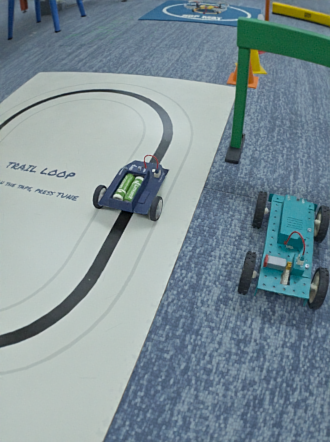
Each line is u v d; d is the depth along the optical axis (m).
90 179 0.564
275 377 0.340
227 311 0.402
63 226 0.497
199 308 0.407
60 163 0.597
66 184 0.558
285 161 0.589
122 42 1.050
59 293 0.421
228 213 0.508
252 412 0.314
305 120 0.686
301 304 0.401
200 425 0.309
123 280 0.433
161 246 0.467
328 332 0.370
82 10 1.379
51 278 0.436
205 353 0.367
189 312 0.404
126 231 0.487
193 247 0.469
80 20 1.358
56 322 0.393
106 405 0.324
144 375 0.352
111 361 0.360
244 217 0.502
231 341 0.375
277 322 0.387
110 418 0.313
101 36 1.122
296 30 0.407
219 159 0.594
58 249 0.468
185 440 0.297
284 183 0.550
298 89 0.793
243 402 0.323
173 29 1.145
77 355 0.365
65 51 1.032
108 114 0.703
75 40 1.116
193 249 0.466
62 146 0.632
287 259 0.404
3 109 0.765
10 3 1.152
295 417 0.302
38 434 0.294
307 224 0.440
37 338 0.378
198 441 0.295
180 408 0.324
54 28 1.229
